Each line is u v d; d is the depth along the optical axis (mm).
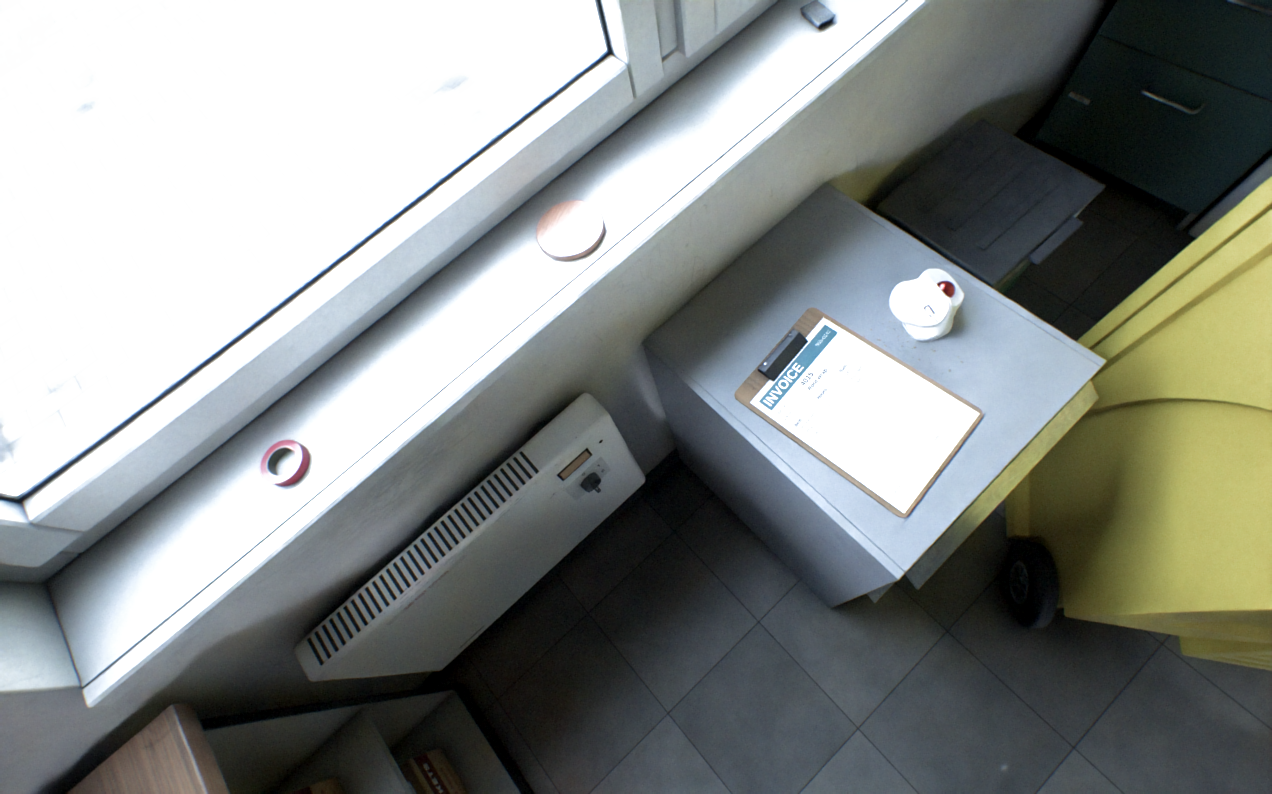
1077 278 1745
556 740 1490
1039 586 1286
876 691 1419
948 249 1243
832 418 954
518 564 1131
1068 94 1702
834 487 915
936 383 950
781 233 1114
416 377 784
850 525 890
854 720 1404
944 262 1035
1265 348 793
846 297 1040
